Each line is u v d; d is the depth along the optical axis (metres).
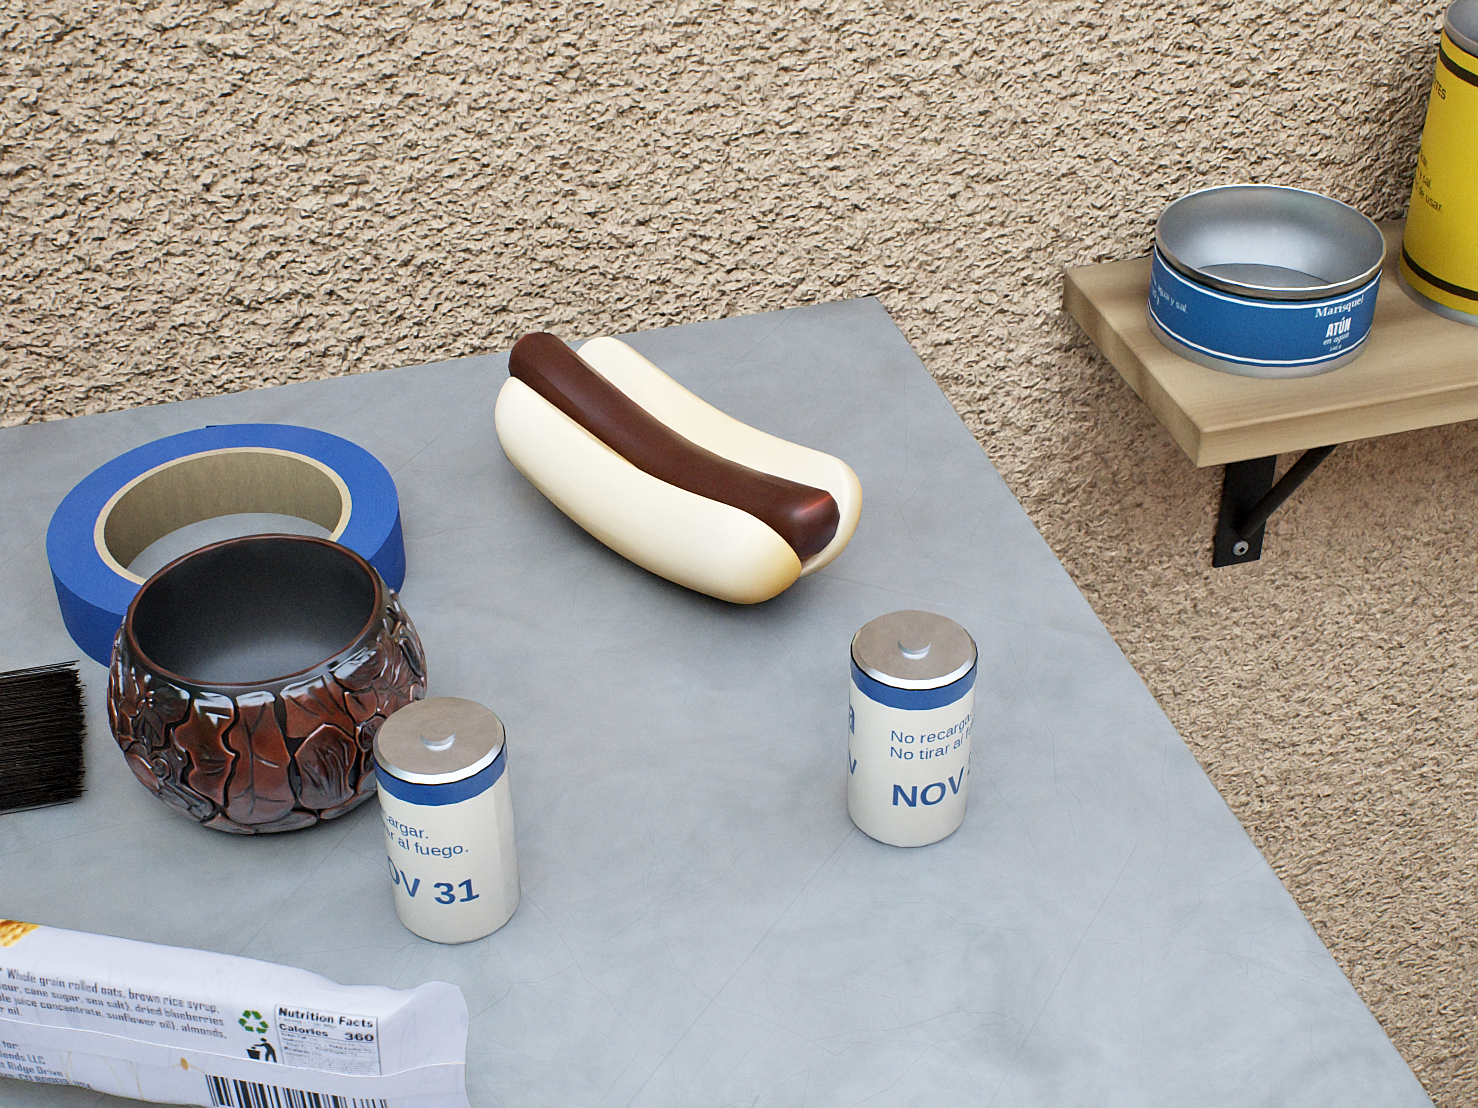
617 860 0.600
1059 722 0.646
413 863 0.558
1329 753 1.098
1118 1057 0.541
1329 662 1.059
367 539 0.683
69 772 0.614
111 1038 0.505
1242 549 0.988
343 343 0.806
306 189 0.766
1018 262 0.871
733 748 0.638
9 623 0.690
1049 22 0.812
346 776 0.587
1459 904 1.204
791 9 0.779
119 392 0.791
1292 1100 0.530
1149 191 0.869
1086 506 0.956
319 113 0.752
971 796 0.620
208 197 0.758
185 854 0.603
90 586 0.664
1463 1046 1.286
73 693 0.640
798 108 0.803
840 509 0.669
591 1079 0.537
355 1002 0.487
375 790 0.605
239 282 0.780
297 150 0.757
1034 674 0.665
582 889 0.591
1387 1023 1.250
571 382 0.722
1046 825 0.610
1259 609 1.024
